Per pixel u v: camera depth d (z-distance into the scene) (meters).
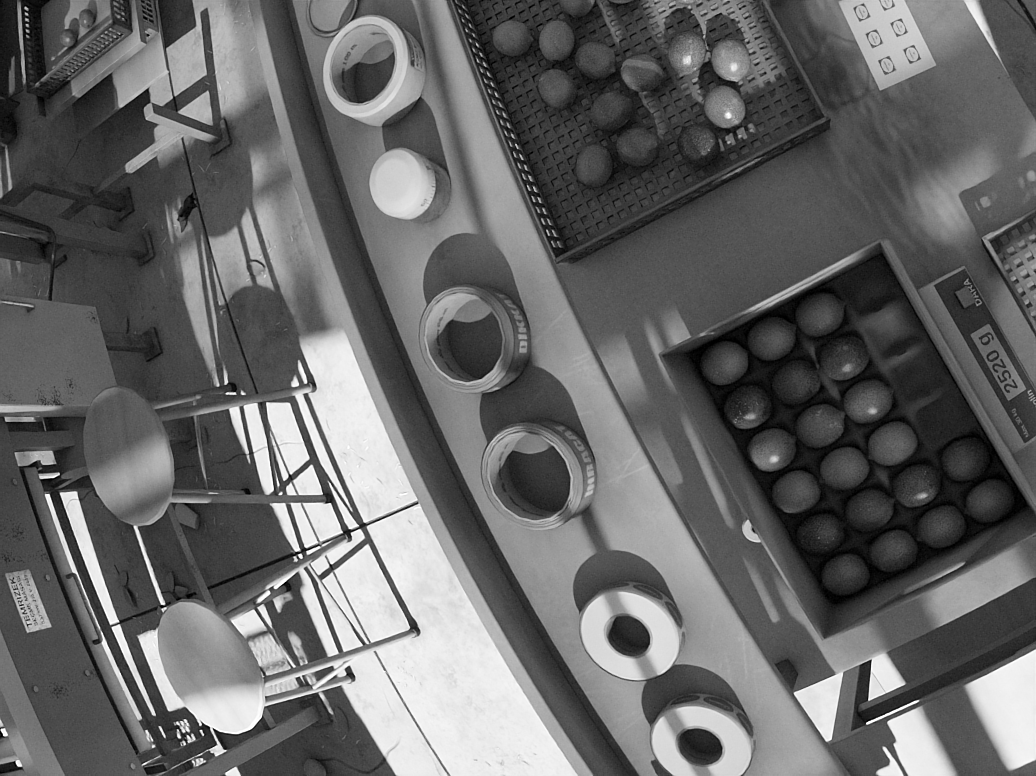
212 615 1.263
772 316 1.188
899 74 1.386
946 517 1.082
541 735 1.753
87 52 1.805
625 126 1.356
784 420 1.148
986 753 1.115
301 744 1.679
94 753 0.959
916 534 1.106
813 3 1.417
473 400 0.742
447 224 0.786
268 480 1.905
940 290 1.247
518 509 0.688
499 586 0.672
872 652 1.148
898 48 1.397
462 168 0.801
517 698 1.780
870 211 1.331
